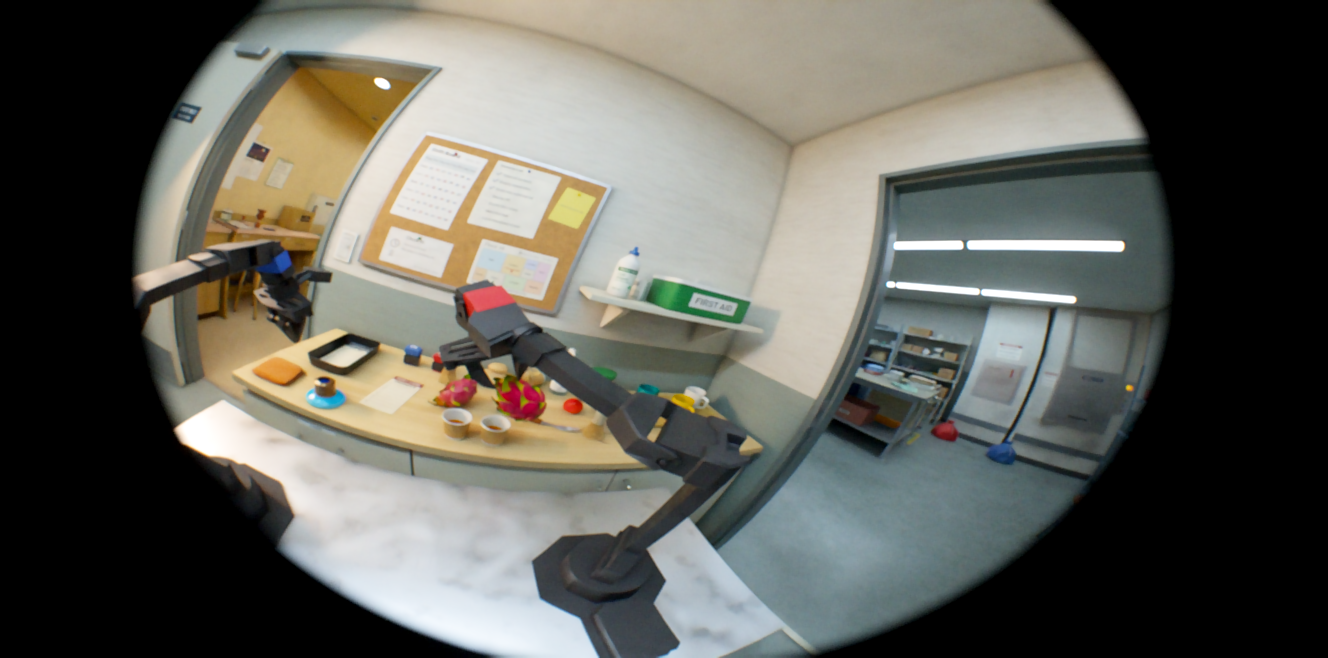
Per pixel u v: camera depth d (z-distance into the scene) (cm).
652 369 96.5
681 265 98.2
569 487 43.7
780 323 90.9
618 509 36.6
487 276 72.4
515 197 74.0
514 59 68.1
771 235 113.6
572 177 80.0
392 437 29.2
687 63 80.7
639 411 21.5
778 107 93.7
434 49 55.1
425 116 60.5
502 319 26.1
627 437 18.3
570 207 80.5
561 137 79.0
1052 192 48.2
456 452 33.8
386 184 58.9
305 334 47.4
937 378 266.1
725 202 104.2
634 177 89.5
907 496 86.5
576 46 75.8
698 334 97.9
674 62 81.6
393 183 58.7
